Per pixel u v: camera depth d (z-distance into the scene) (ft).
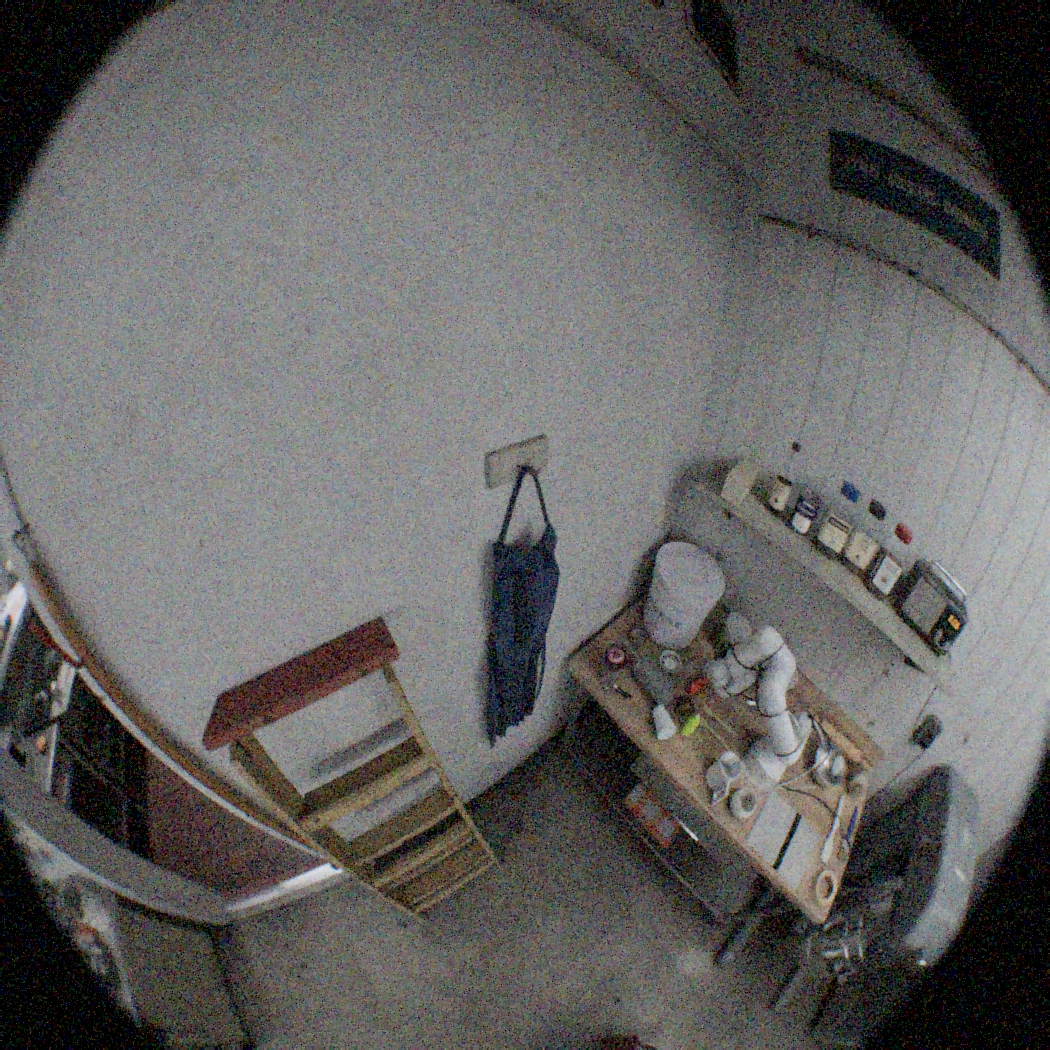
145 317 0.611
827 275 1.887
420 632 2.257
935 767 1.193
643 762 3.241
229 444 1.056
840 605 2.631
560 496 2.577
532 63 0.934
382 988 2.330
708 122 1.486
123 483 0.748
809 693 3.031
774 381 2.808
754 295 2.654
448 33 0.684
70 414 0.462
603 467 2.781
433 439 1.698
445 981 2.603
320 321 1.109
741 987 1.822
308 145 0.721
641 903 3.492
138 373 0.670
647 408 2.839
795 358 2.517
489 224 1.329
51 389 0.347
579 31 0.843
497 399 1.835
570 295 1.803
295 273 0.956
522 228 1.431
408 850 4.185
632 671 3.791
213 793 1.491
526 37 0.825
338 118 0.722
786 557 3.191
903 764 1.691
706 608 3.534
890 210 0.971
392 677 1.665
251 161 0.620
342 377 1.273
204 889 2.233
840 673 2.674
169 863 2.386
